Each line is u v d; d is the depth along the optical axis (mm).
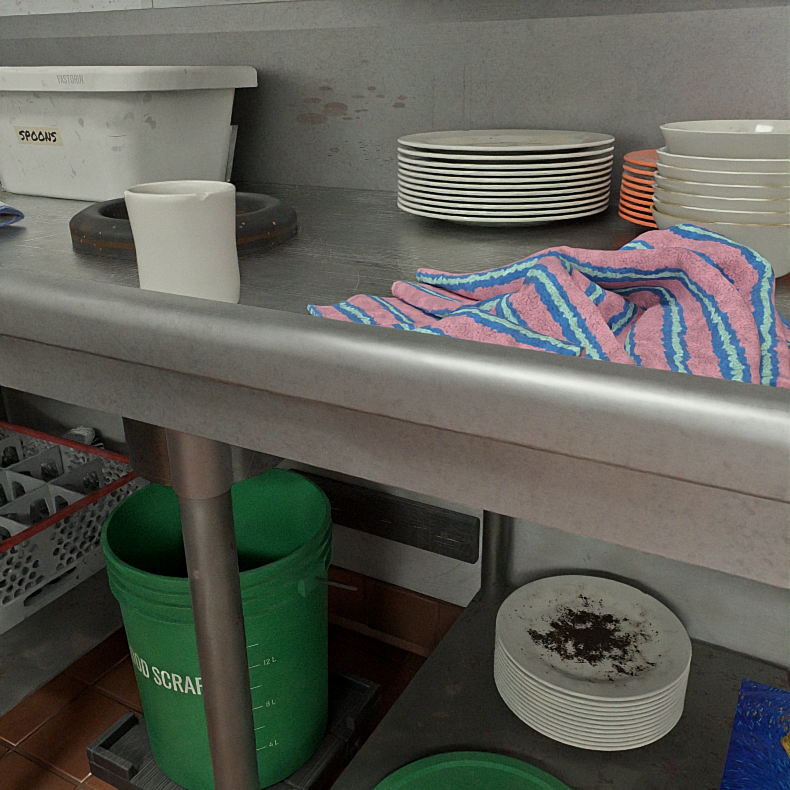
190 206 584
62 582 1370
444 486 433
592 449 369
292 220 907
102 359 537
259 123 1316
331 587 1631
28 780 1302
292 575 1003
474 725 1082
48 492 1462
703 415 341
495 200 880
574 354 437
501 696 1106
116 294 509
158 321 483
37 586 1317
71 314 518
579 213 909
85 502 1373
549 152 897
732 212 628
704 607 1248
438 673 1175
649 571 1274
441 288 643
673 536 377
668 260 497
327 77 1227
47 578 1334
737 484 341
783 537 352
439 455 427
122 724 1201
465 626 1272
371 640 1601
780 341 485
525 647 1084
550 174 873
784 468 330
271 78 1276
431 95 1156
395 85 1178
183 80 1100
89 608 1329
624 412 356
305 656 1075
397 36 1151
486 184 908
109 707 1445
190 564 642
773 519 351
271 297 668
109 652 1581
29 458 1554
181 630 981
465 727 1079
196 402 506
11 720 1422
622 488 381
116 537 1092
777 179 612
